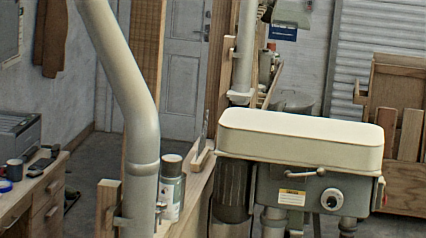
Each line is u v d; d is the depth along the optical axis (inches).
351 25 241.30
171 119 255.25
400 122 215.18
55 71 198.75
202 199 100.14
